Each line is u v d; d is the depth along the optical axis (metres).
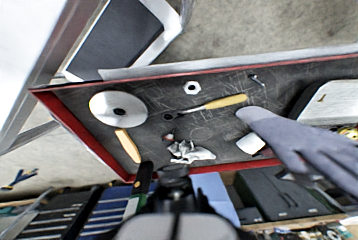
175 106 0.260
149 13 0.572
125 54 0.671
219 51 0.903
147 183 0.302
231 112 0.283
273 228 1.157
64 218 1.506
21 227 1.860
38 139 1.309
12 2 0.137
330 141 0.146
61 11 0.146
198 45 0.867
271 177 1.617
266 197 1.386
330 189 1.461
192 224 0.101
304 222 1.129
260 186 1.516
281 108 0.287
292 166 0.122
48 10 0.144
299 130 0.171
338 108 0.284
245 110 0.256
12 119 0.246
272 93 0.259
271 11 0.779
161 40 0.719
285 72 0.231
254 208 1.294
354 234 1.406
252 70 0.224
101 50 0.650
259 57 0.220
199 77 0.224
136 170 0.410
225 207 1.001
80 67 0.694
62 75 0.773
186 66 0.220
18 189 1.943
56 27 0.158
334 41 0.922
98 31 0.599
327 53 0.225
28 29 0.153
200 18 0.773
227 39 0.858
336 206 1.256
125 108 0.227
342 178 0.104
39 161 1.543
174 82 0.226
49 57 0.190
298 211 1.228
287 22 0.823
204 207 0.141
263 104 0.275
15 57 0.170
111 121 0.245
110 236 0.106
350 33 0.896
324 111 0.287
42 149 1.410
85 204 1.671
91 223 1.407
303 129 0.173
